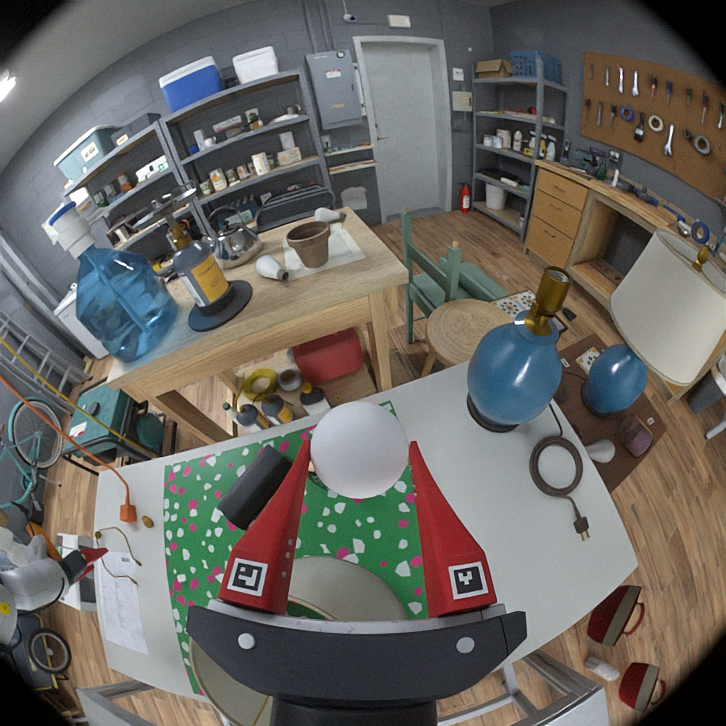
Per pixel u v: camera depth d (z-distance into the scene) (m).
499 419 0.366
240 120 1.432
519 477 0.371
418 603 0.279
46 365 1.633
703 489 0.466
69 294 1.616
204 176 1.781
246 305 0.601
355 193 2.358
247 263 0.753
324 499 0.412
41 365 1.364
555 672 0.154
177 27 0.589
